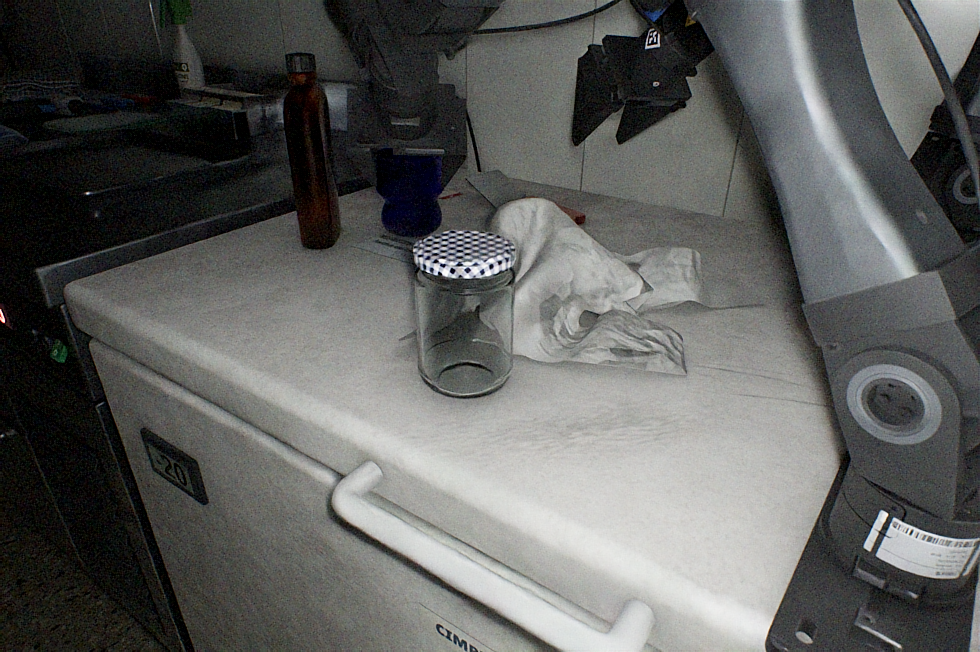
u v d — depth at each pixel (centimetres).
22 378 87.5
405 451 41.4
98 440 78.8
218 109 122.0
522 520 36.7
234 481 59.4
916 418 26.0
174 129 130.5
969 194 59.7
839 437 43.0
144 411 65.6
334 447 45.1
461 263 40.6
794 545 34.4
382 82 54.0
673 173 98.3
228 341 53.8
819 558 32.3
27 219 78.2
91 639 121.5
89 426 78.6
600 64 64.7
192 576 78.8
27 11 192.6
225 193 89.3
